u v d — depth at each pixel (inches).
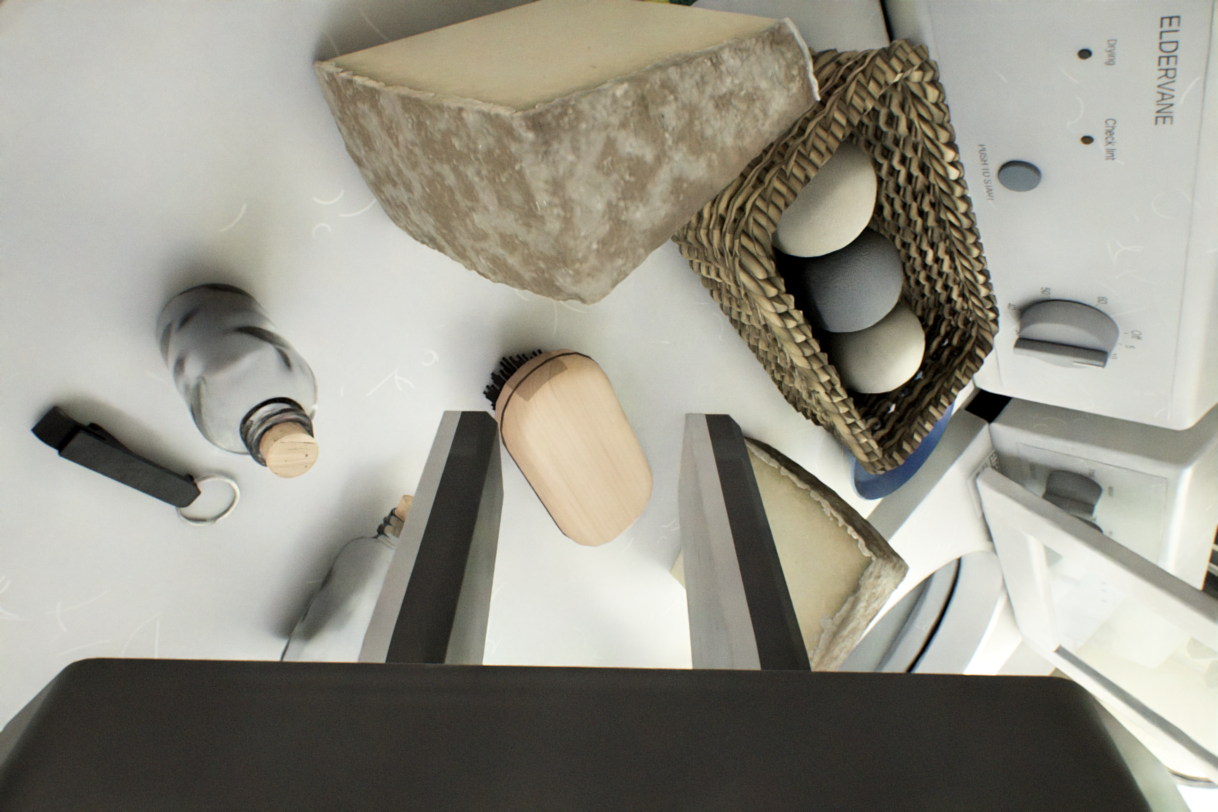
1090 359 22.20
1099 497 30.38
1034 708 2.64
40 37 9.24
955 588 45.20
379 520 15.40
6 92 9.28
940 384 20.59
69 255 10.38
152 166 10.49
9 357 10.49
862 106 13.26
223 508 13.31
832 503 19.26
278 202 11.64
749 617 3.52
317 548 14.82
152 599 13.28
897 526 30.53
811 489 19.55
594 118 8.42
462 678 2.74
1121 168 17.68
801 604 19.28
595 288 9.40
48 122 9.63
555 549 18.95
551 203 8.59
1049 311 22.47
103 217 10.41
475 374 15.20
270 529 14.03
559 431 14.67
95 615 12.81
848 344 19.12
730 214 13.94
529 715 2.62
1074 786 2.43
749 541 3.98
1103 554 28.16
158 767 2.48
